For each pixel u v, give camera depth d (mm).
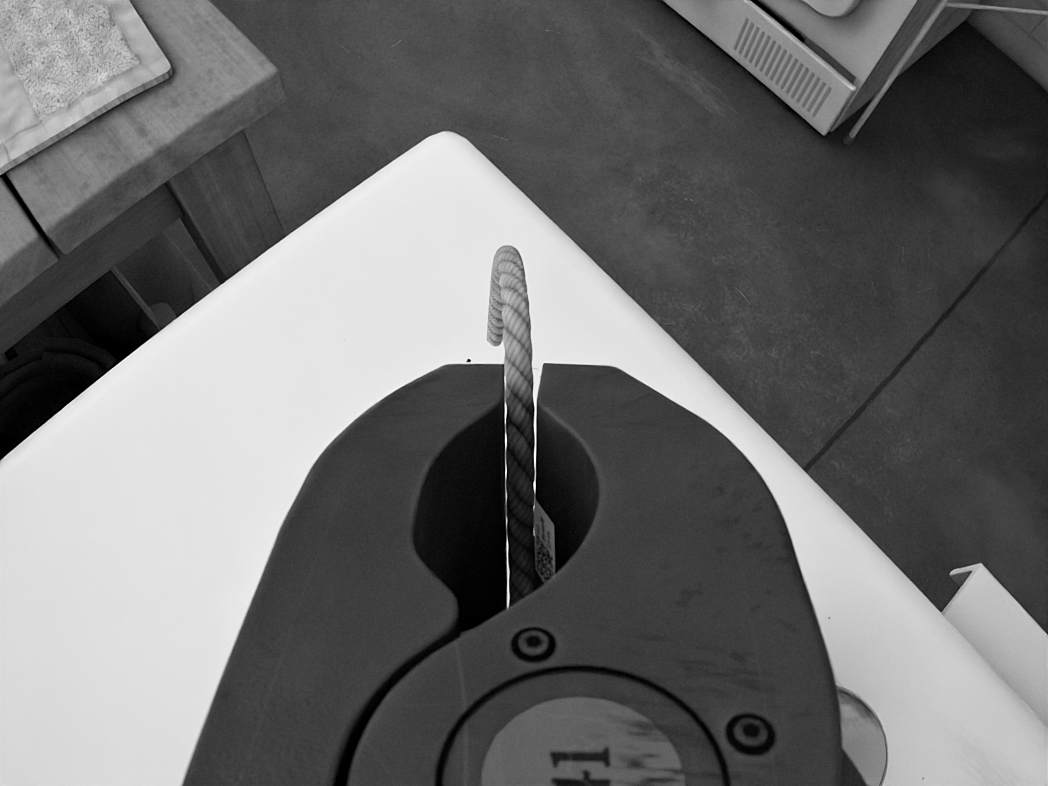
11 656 251
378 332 304
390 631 82
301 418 290
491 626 83
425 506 108
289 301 305
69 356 824
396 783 66
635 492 104
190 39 331
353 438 117
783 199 1361
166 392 288
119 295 795
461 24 1427
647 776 67
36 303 363
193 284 954
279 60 1367
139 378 289
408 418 125
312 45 1384
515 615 85
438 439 117
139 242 391
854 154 1411
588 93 1398
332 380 296
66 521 269
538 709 73
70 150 308
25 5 326
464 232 321
